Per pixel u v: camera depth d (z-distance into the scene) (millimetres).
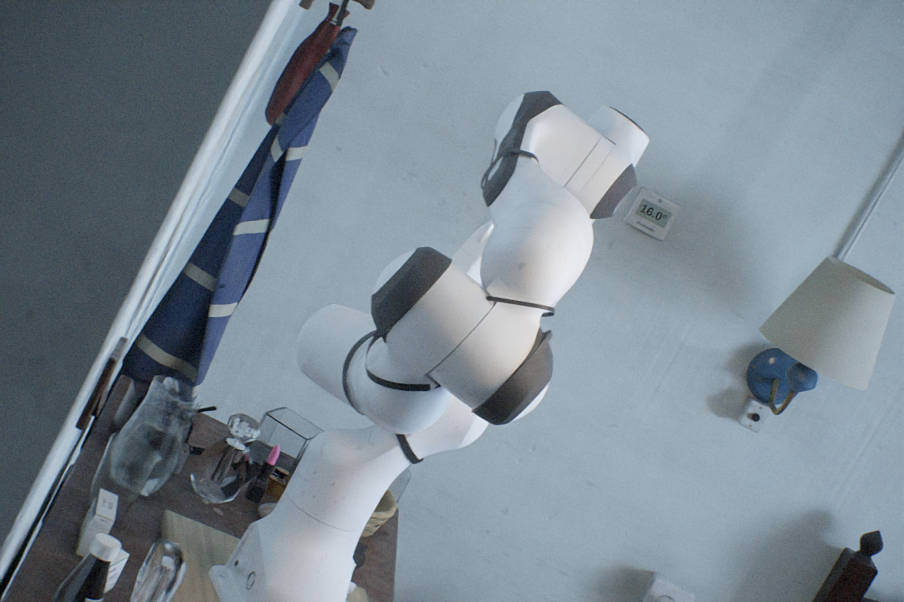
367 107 3617
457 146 3635
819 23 3582
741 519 3813
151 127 1960
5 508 2055
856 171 3649
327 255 3683
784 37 3588
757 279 3697
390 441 2537
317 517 2561
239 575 2600
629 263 3689
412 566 3833
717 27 3583
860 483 3796
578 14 3576
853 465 3787
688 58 3596
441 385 2254
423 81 3606
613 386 3746
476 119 3623
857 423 3767
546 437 3771
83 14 1933
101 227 1985
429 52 3593
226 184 3651
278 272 3692
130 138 1963
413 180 3650
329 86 3113
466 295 2217
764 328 3554
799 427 3768
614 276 3695
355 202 3659
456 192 3655
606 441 3773
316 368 2522
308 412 3758
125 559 2466
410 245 3679
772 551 3829
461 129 3627
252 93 3224
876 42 3592
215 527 2814
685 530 3818
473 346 2206
